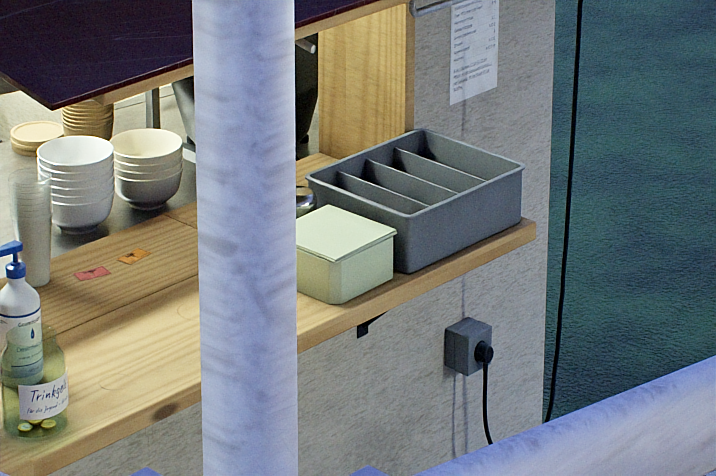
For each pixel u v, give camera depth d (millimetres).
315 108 4780
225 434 656
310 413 4196
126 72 2592
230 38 616
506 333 4614
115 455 3828
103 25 2696
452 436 4554
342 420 4273
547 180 4599
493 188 3974
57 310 3725
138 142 4322
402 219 3826
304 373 4156
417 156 4107
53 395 3293
